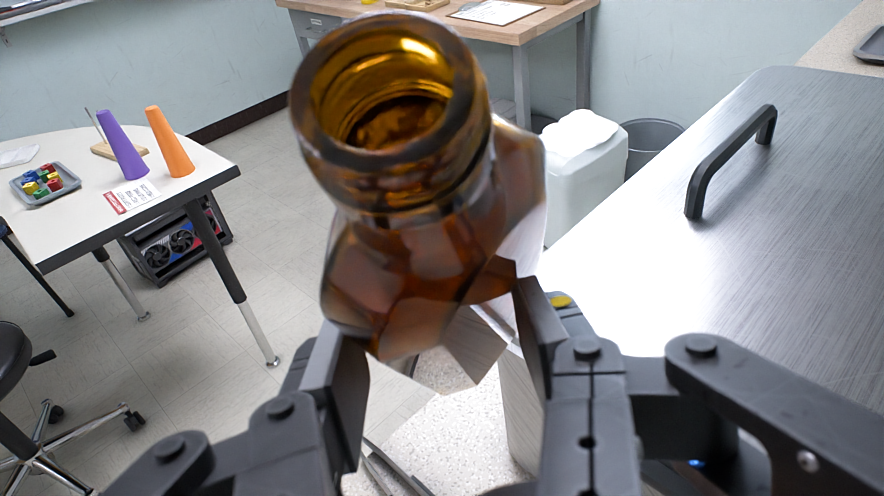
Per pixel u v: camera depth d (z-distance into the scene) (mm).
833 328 337
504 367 405
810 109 548
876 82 572
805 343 331
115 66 2891
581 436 73
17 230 1289
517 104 2051
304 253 2326
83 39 2752
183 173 1385
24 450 1501
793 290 366
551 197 1901
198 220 1467
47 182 1467
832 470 68
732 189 463
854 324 337
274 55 3484
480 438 509
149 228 2175
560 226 1940
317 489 73
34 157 1630
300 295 2113
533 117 2580
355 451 117
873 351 320
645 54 2083
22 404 1869
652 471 318
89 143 1655
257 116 3543
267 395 1748
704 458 95
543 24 1899
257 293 2160
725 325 351
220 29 3197
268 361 1826
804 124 528
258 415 101
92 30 2765
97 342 2065
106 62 2856
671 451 96
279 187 2810
